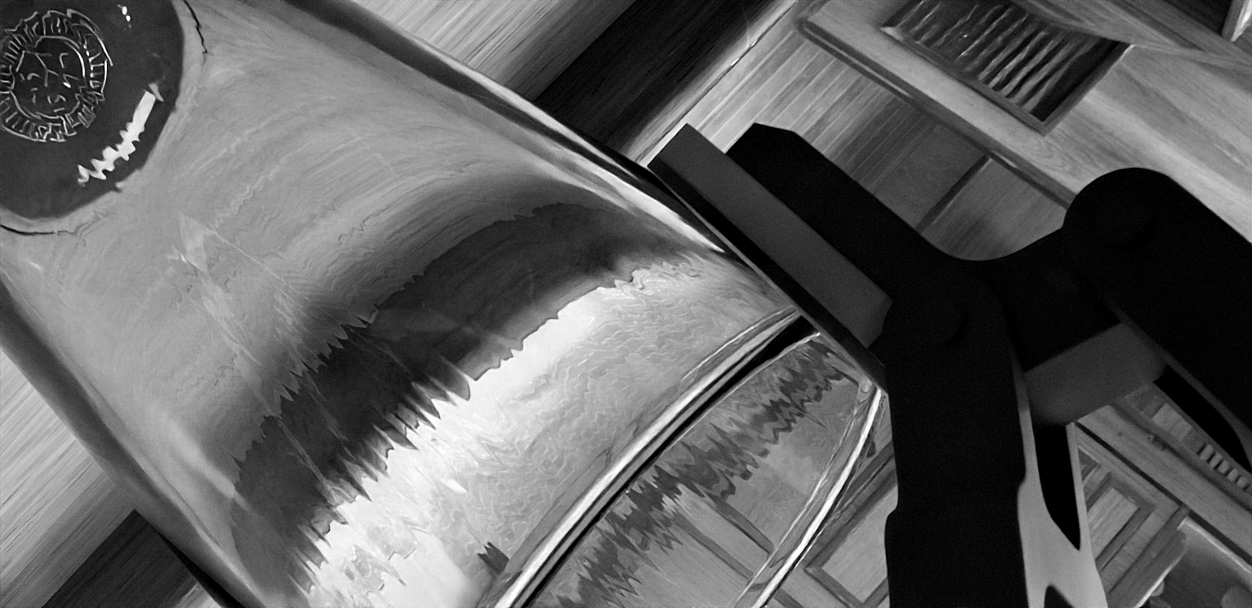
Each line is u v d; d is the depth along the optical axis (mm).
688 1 375
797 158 158
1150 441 2751
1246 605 2683
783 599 2831
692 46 371
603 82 374
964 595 124
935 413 135
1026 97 2151
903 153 3015
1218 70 2097
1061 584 132
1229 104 2074
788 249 151
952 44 2199
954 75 2171
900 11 2229
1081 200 131
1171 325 123
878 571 2803
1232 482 2677
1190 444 2729
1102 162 2080
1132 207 127
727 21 372
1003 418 131
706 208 159
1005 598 122
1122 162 2074
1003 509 124
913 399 137
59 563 367
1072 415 145
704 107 2287
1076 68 2154
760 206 154
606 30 378
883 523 2825
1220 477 2684
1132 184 129
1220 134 2060
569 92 376
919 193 3021
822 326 146
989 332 134
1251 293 119
